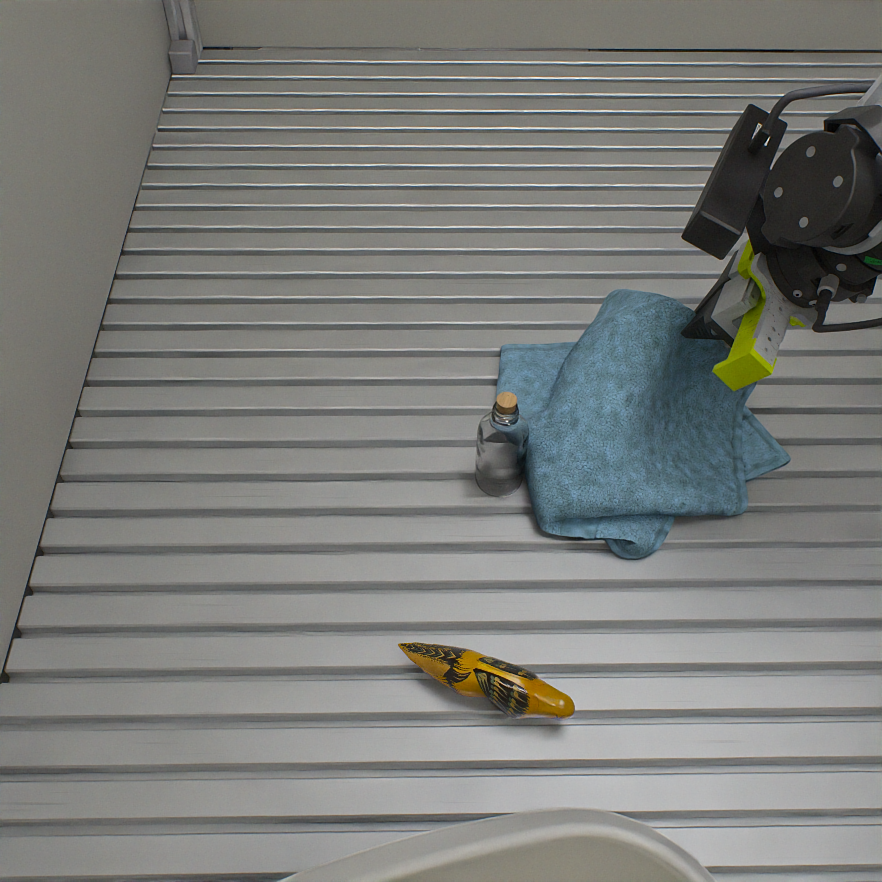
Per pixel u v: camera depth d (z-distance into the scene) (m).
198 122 1.056
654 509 0.715
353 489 0.756
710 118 1.076
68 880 0.582
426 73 1.123
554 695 0.622
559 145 1.040
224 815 0.601
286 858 0.586
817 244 0.542
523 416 0.774
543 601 0.698
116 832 0.605
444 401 0.813
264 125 1.054
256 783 0.614
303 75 1.116
